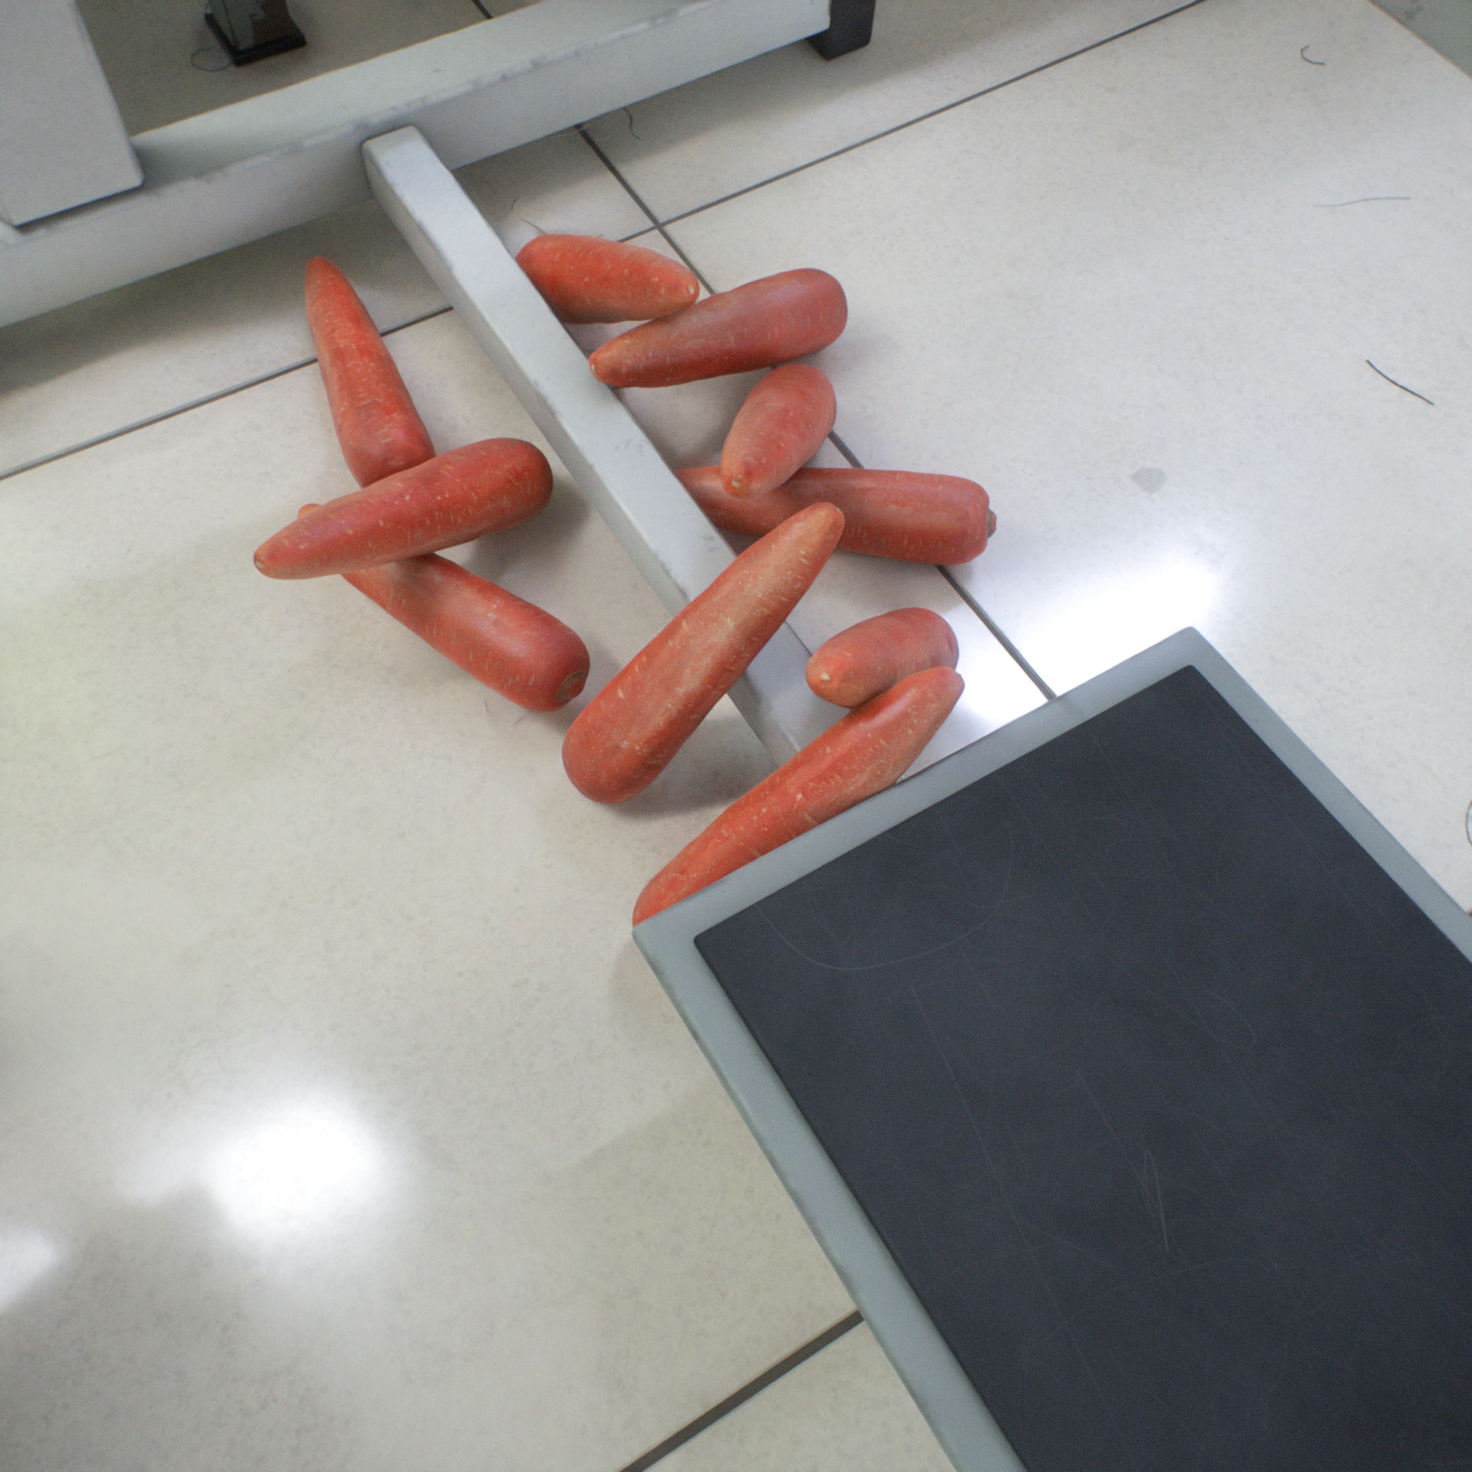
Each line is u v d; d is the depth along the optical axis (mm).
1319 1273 416
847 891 472
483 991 546
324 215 728
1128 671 523
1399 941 468
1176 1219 422
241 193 692
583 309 658
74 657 617
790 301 670
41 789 586
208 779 589
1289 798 493
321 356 669
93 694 608
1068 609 642
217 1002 542
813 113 807
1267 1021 453
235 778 590
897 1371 406
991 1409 396
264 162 687
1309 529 667
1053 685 622
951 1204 422
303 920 559
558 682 579
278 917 560
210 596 635
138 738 598
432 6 844
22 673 613
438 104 712
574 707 611
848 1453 471
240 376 700
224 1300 491
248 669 616
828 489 626
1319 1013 455
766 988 454
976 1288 411
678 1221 506
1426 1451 395
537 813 585
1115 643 633
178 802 584
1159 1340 406
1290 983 460
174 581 638
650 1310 491
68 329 711
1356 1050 449
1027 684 621
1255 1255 418
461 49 727
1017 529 664
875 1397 480
